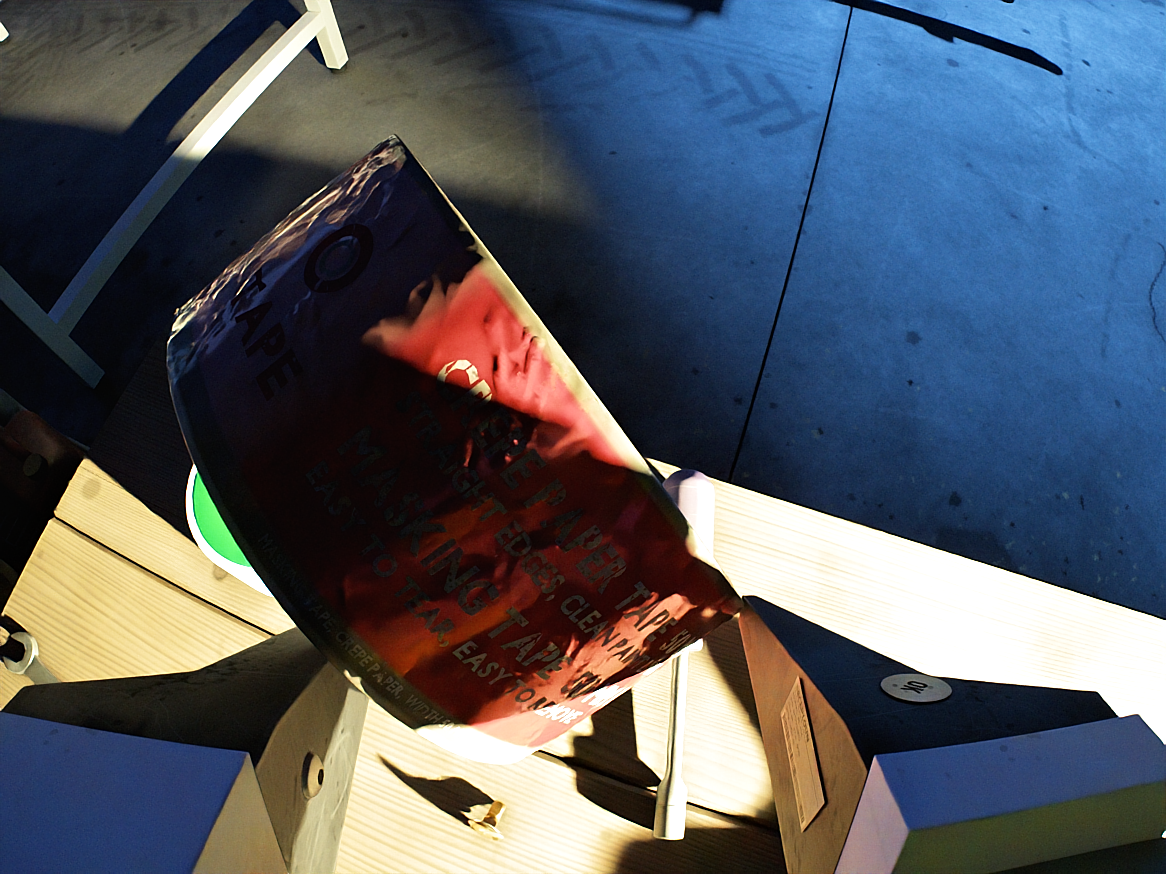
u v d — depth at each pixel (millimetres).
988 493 1326
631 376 1477
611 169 1742
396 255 98
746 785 366
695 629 120
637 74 1911
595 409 94
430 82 1938
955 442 1378
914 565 416
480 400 93
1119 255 1586
